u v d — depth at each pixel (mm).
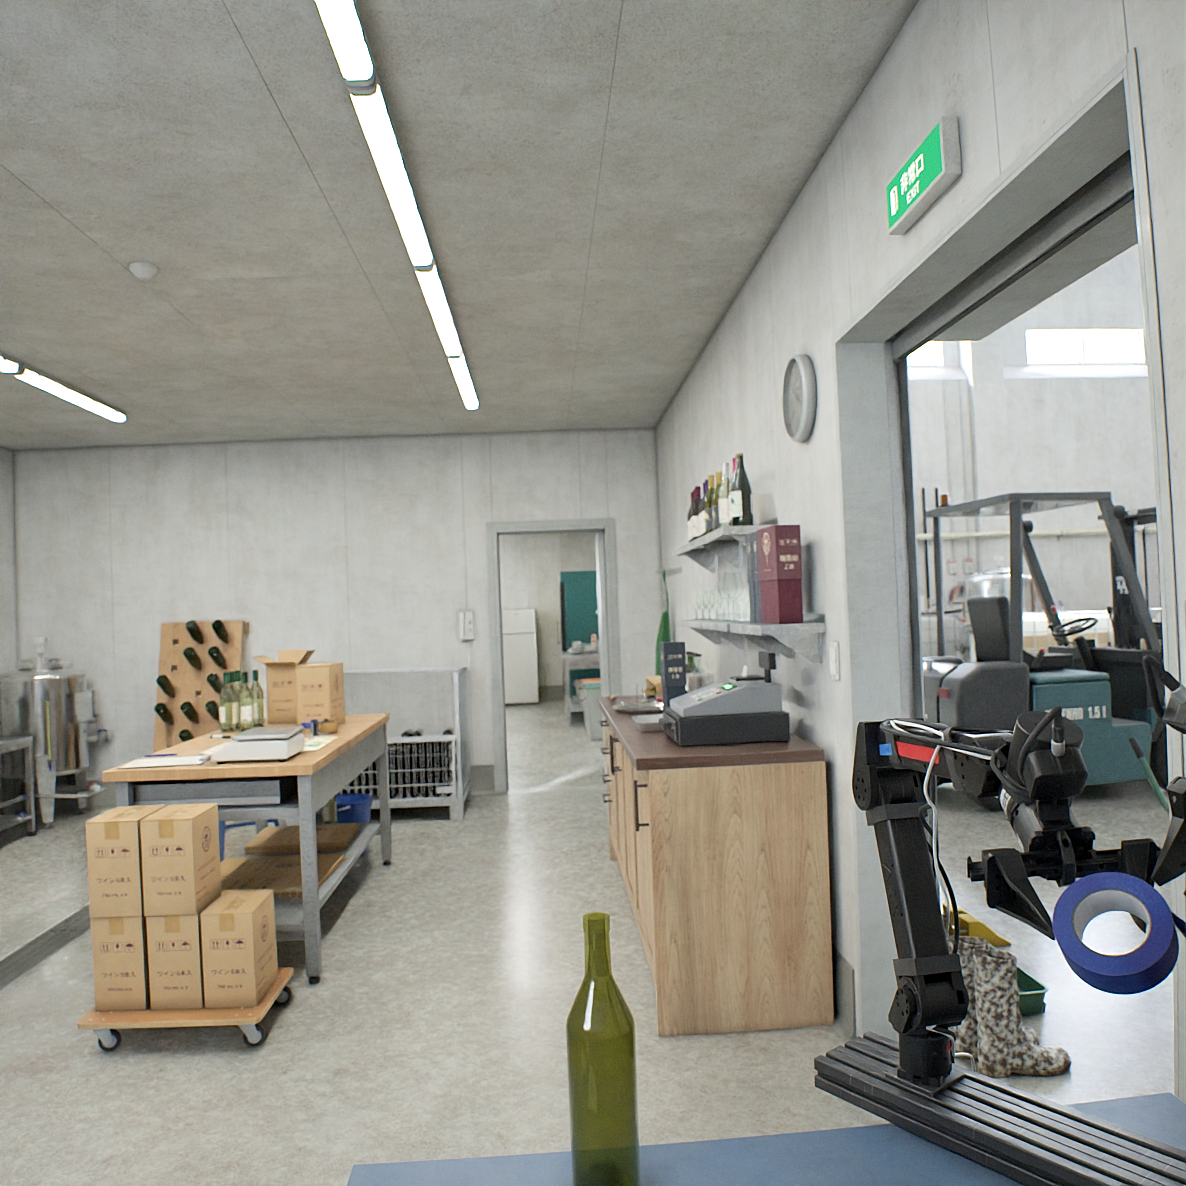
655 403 6621
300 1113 2648
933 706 6290
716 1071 2820
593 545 15168
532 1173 1050
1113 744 6134
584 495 7478
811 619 3337
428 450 7428
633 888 3837
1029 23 1706
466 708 7268
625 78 2506
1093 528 15576
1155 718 6189
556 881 4931
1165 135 1351
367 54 2282
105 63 2305
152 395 5761
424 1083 2811
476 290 4151
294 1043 3105
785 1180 1016
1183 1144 1029
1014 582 6099
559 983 3559
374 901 4683
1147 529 15494
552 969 3704
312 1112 2652
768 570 3305
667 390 6235
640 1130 2508
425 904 4609
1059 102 1627
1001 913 4107
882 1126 1114
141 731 7269
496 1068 2894
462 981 3610
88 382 5374
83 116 2546
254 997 3120
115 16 2122
